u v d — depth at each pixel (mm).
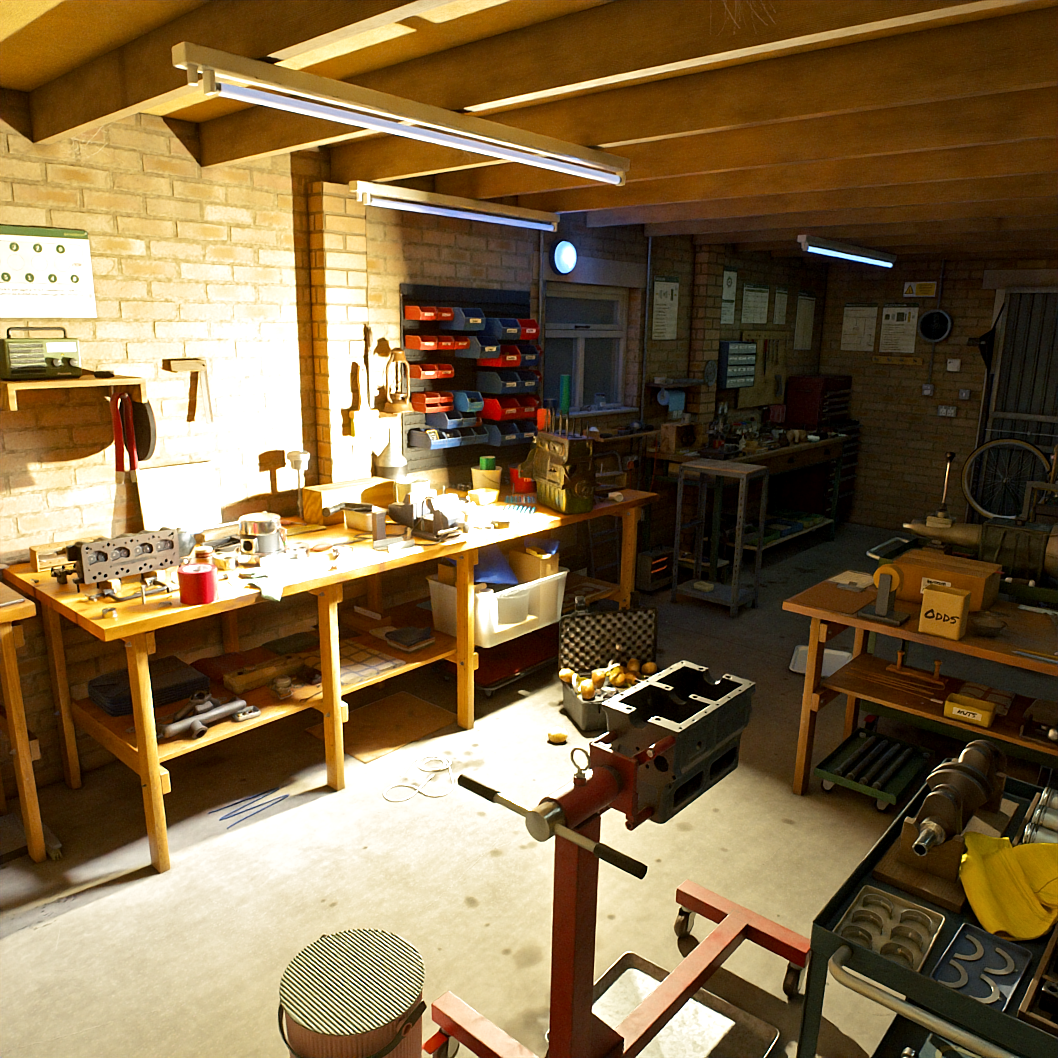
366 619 3831
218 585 2750
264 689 3197
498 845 2862
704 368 6013
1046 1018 1166
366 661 3454
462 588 3541
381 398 4035
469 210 4243
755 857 2818
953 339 6943
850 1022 2135
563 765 3397
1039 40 1869
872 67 2115
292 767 3336
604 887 2655
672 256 5661
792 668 4358
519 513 3755
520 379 4642
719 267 5931
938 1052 1875
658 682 1899
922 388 7135
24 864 2690
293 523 3544
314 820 2983
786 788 3250
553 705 3934
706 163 3099
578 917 1598
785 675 4321
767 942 2240
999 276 6635
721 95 2395
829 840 2917
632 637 3982
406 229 3969
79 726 3210
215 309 3334
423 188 4000
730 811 3089
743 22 1716
